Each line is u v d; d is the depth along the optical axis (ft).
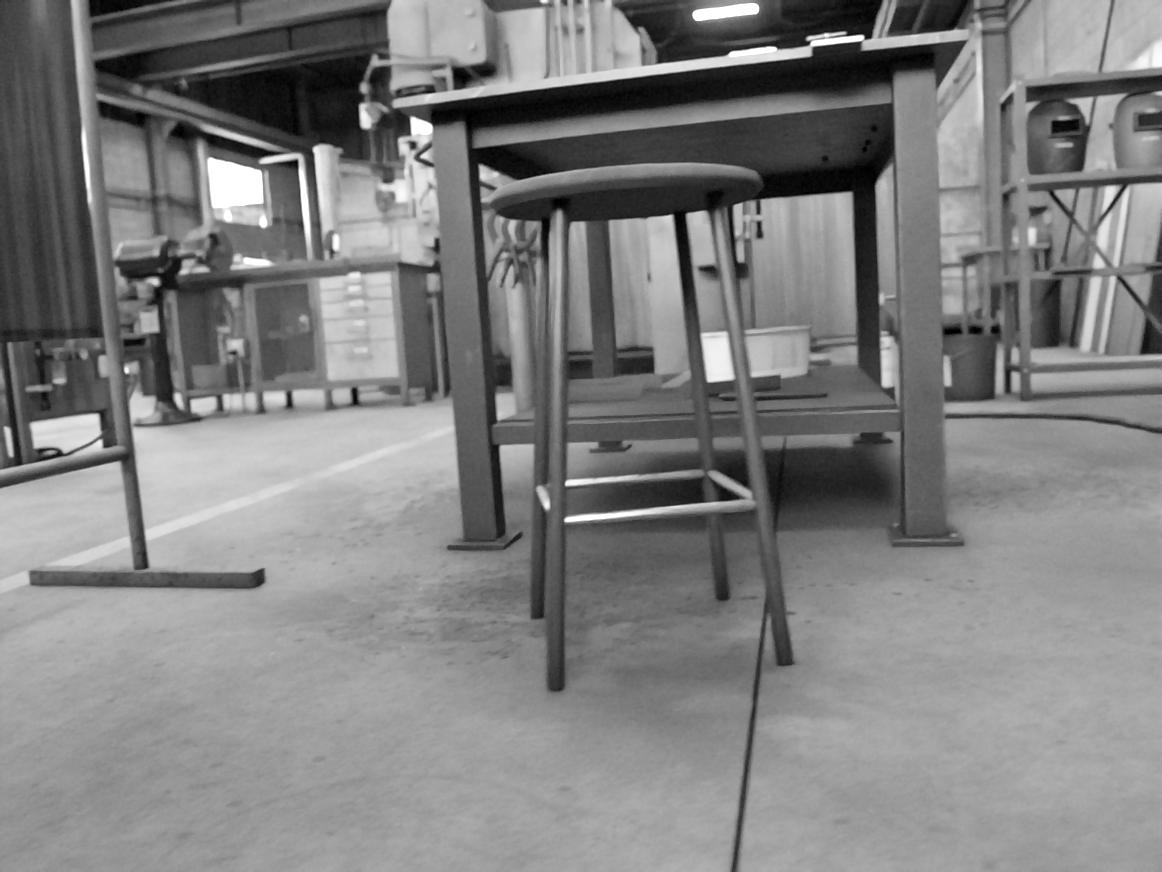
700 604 4.598
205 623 4.790
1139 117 11.711
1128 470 7.200
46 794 2.981
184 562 6.194
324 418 16.848
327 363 18.552
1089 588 4.400
